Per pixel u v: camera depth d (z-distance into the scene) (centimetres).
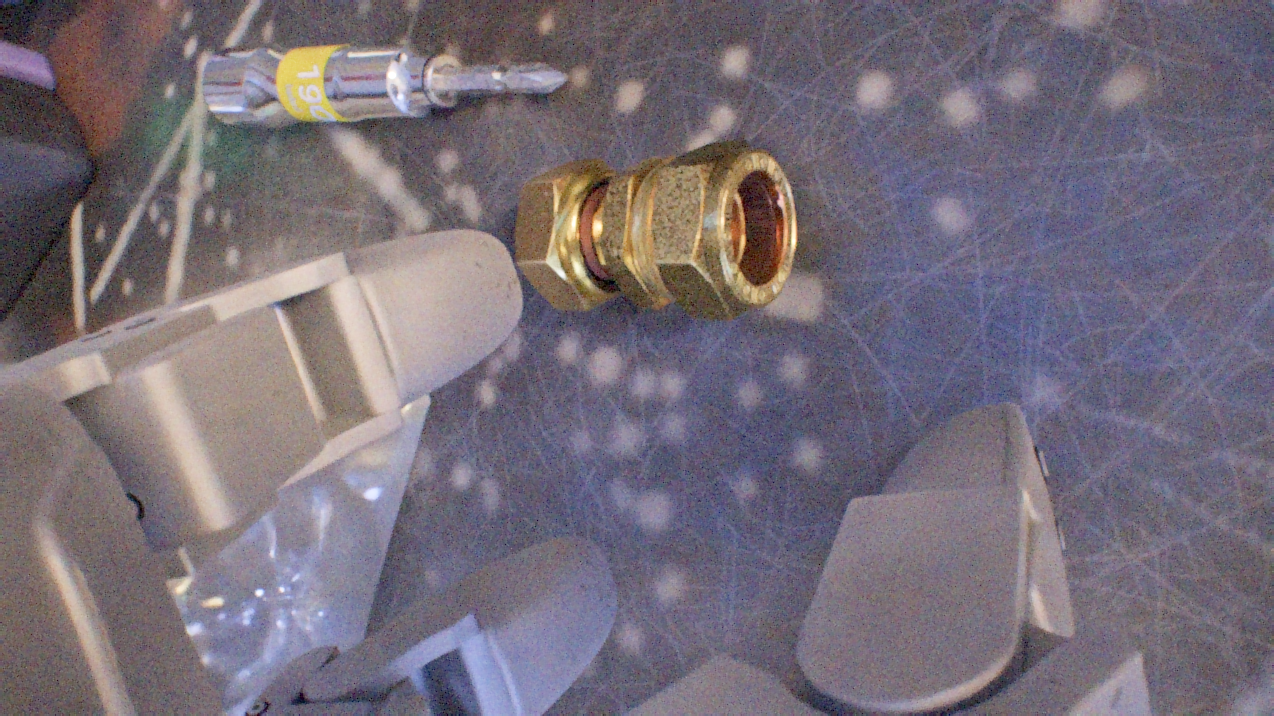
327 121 29.5
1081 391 16.6
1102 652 5.4
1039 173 17.3
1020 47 17.7
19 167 35.3
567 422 23.0
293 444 11.3
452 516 24.9
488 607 14.8
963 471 8.2
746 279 19.4
